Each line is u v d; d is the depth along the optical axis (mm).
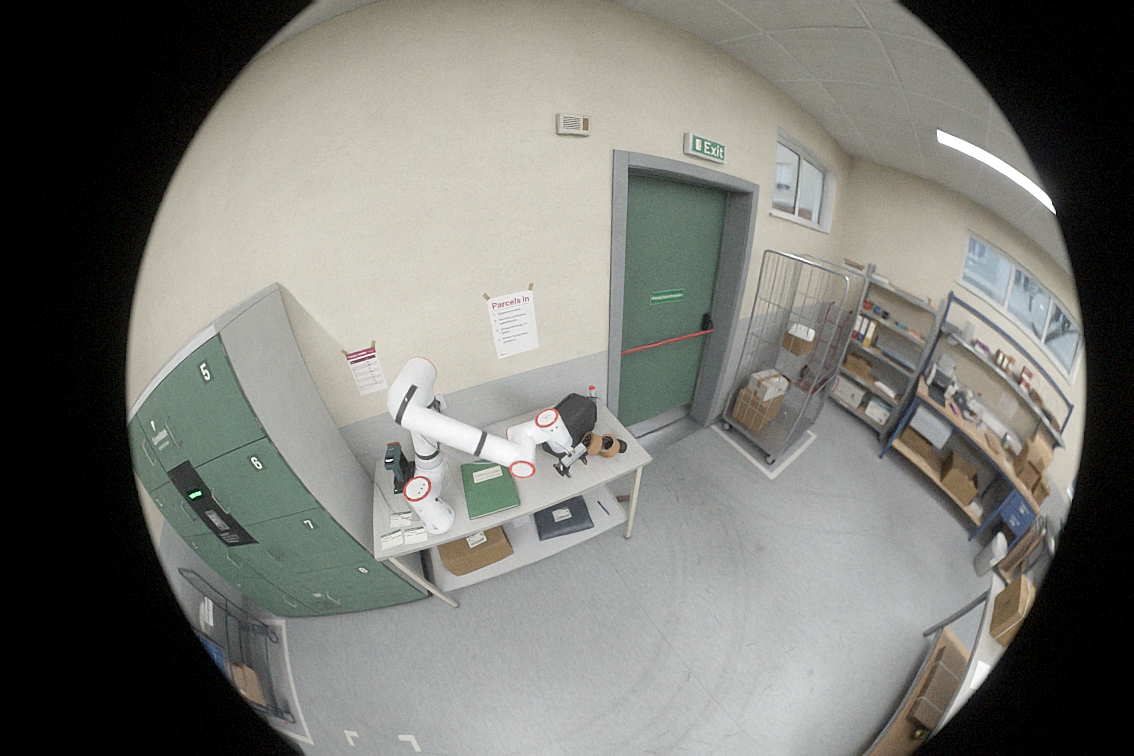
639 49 760
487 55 564
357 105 436
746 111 1176
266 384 505
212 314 377
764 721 653
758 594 1383
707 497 2064
